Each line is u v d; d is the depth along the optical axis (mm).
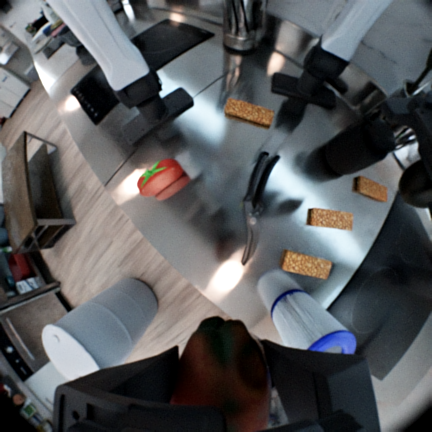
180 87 313
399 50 130
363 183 278
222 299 273
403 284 255
